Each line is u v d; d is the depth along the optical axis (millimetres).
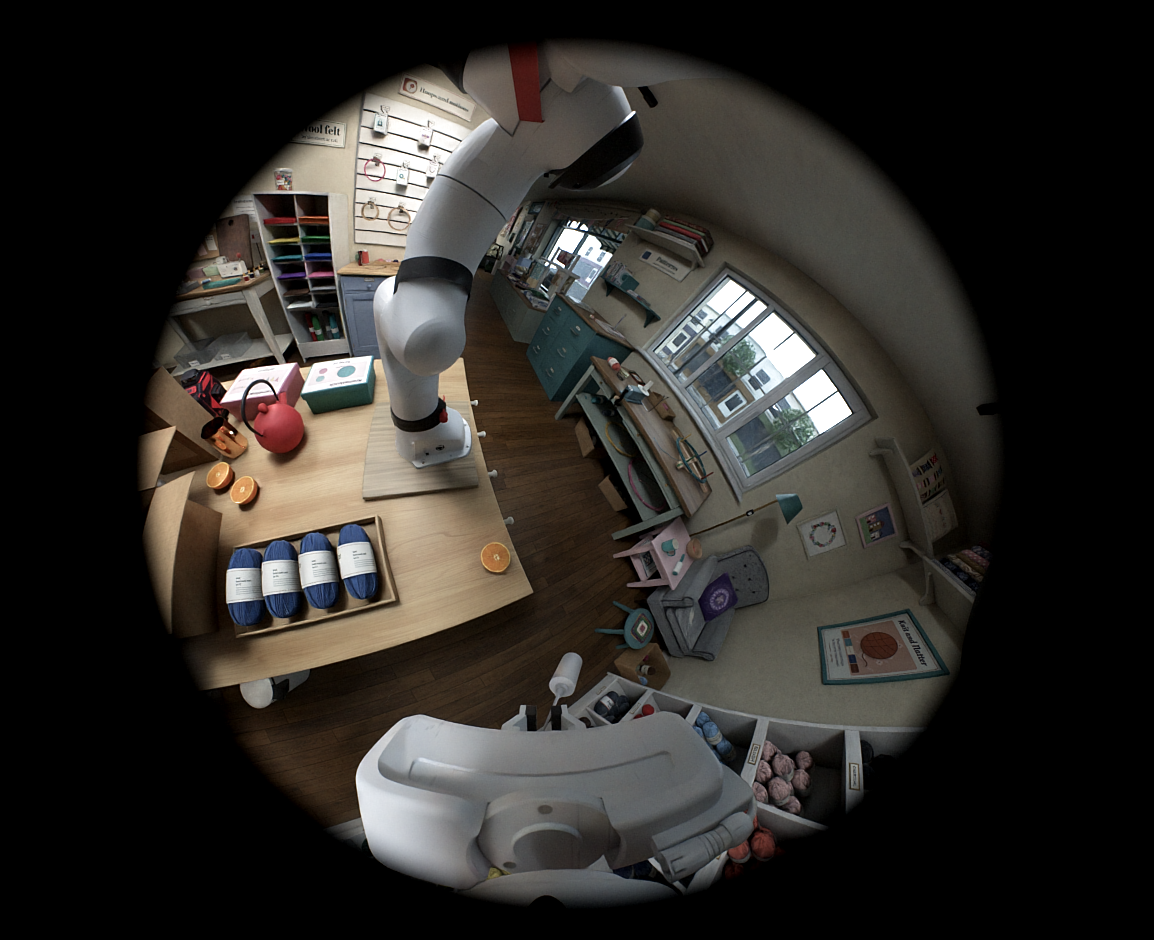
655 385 1711
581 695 839
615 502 1751
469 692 601
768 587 968
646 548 1274
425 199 65
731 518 1345
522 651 876
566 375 1814
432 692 509
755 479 1196
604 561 1490
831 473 677
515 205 111
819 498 756
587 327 1482
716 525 1350
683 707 517
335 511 257
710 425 1456
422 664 573
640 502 1454
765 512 1106
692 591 1036
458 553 393
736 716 310
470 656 726
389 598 257
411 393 268
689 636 1015
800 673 368
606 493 1796
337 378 287
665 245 1040
